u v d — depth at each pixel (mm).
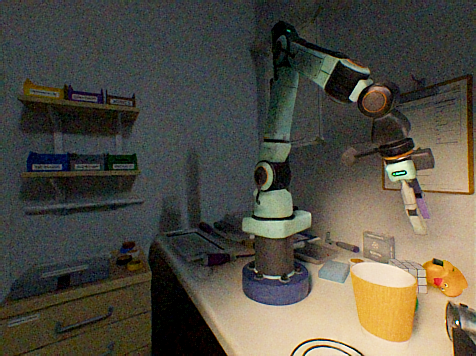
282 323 452
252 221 563
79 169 855
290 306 508
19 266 906
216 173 1333
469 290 562
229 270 703
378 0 815
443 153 649
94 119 1034
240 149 1417
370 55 840
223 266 734
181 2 1244
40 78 945
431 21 686
